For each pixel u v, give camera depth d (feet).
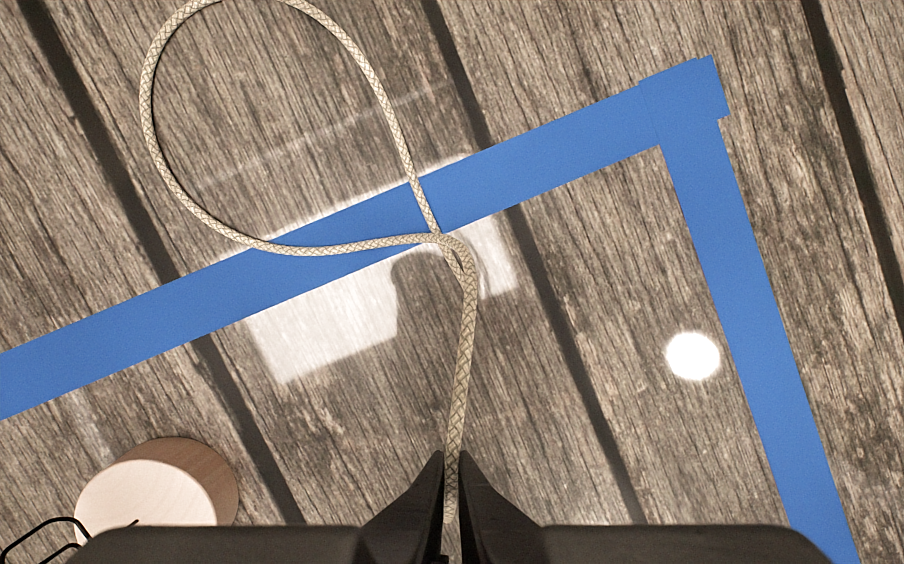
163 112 0.654
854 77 0.688
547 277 0.705
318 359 0.705
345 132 0.667
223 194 0.671
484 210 0.688
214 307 0.688
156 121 0.655
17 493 0.710
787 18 0.674
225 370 0.701
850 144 0.700
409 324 0.704
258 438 0.716
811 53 0.682
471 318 0.440
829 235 0.715
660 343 0.724
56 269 0.673
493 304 0.706
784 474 0.758
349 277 0.692
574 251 0.702
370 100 0.664
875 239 0.719
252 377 0.704
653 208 0.699
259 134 0.663
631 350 0.724
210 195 0.670
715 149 0.691
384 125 0.668
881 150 0.703
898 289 0.730
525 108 0.674
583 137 0.682
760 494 0.762
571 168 0.686
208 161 0.664
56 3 0.632
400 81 0.662
